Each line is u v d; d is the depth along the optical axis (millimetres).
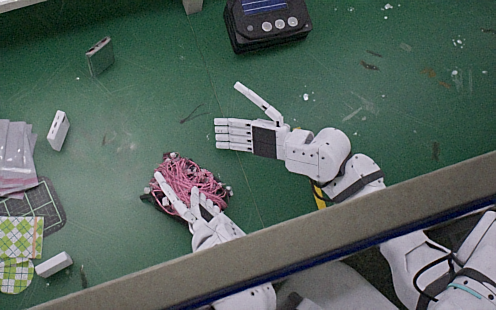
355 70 1766
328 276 1909
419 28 1817
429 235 2305
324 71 1764
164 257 1574
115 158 1665
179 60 1770
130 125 1698
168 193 1342
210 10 1829
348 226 344
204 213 1330
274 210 1620
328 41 1798
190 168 1589
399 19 1826
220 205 1562
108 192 1631
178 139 1686
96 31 1800
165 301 328
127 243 1585
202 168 1658
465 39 1806
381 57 1782
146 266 1565
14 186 1605
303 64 1771
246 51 1734
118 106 1718
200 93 1735
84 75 1750
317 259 442
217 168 1658
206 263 336
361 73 1763
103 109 1714
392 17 1828
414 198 350
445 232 2181
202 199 1428
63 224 1597
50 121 1700
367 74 1762
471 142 1693
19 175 1621
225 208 1592
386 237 483
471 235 1084
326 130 1511
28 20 1810
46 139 1681
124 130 1693
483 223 1086
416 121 1713
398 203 349
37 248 1573
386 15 1831
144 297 329
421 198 350
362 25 1818
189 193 1574
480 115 1722
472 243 1077
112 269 1562
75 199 1624
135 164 1659
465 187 352
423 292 1209
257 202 1627
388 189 352
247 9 1696
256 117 1711
